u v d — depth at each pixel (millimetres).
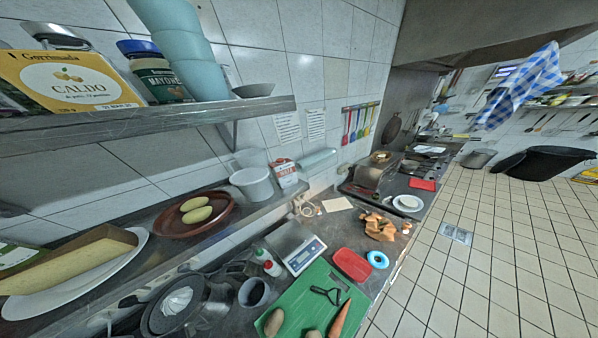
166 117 185
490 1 590
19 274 221
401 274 1197
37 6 215
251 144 549
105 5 248
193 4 308
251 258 764
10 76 134
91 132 153
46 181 292
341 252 688
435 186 1125
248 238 797
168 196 448
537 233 1379
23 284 229
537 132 2013
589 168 1900
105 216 375
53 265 238
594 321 865
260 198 413
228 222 358
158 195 430
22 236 304
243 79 432
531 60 598
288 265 665
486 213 1648
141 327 399
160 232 327
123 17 263
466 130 2493
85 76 155
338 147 983
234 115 237
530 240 1328
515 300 984
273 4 395
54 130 139
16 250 273
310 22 481
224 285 626
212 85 219
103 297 237
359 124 1023
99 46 262
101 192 350
